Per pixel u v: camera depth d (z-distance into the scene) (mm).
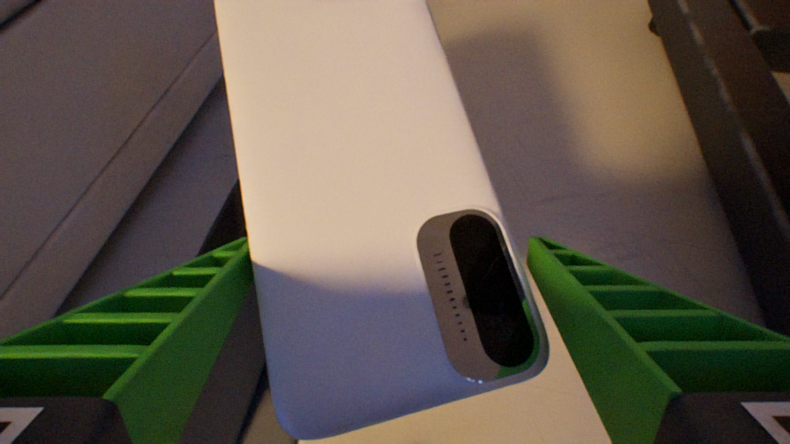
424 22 133
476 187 113
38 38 165
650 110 316
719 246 244
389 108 120
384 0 134
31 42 163
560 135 297
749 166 227
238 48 124
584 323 84
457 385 96
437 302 101
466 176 114
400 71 125
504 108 314
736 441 51
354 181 111
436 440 181
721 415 54
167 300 87
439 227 108
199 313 82
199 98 277
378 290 101
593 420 187
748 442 51
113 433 57
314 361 95
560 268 97
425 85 124
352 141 115
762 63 277
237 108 117
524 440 182
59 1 171
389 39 129
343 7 132
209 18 274
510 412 188
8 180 162
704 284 229
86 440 52
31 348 68
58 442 51
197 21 262
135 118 223
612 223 252
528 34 375
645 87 333
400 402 94
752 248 216
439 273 104
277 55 123
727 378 70
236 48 124
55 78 175
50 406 56
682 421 56
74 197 193
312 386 93
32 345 69
